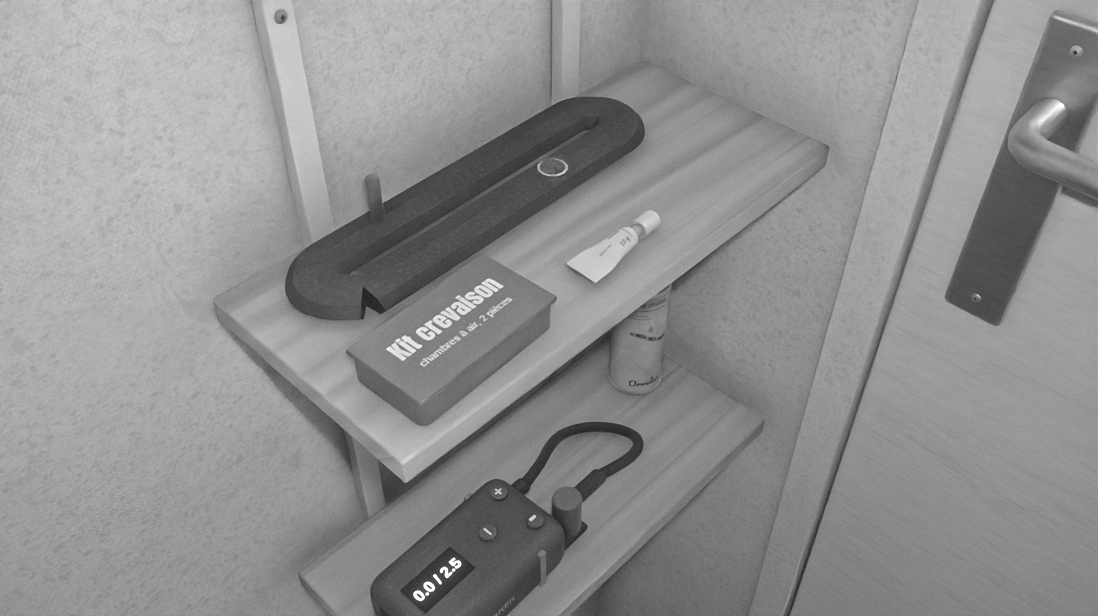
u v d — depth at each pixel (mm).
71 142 429
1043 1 498
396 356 455
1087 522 641
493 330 467
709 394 815
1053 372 602
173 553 607
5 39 388
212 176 492
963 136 566
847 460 774
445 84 580
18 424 480
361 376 464
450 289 488
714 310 794
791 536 862
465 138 616
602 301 513
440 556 651
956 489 708
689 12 660
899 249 627
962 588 755
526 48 617
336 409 462
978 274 595
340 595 681
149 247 485
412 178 599
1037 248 568
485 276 495
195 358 542
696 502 956
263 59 480
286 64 477
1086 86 496
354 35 513
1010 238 568
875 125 602
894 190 607
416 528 720
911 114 573
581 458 767
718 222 561
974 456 680
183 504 592
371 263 534
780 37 619
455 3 554
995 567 719
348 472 700
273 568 691
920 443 710
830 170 643
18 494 500
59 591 553
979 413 658
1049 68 504
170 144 465
